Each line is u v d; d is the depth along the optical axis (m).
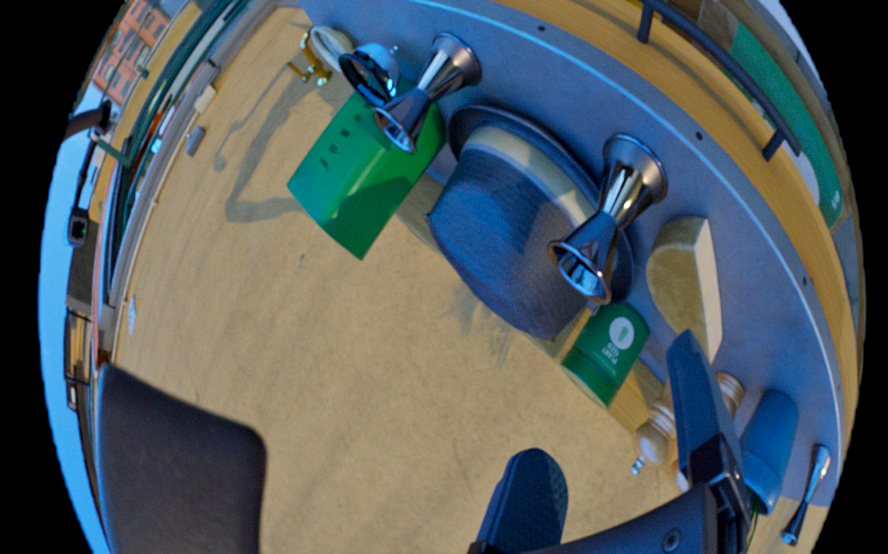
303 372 0.648
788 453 0.126
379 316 0.626
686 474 0.054
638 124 0.160
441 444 0.556
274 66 0.943
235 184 0.842
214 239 0.825
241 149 0.875
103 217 1.438
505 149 0.276
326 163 0.347
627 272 0.307
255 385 0.679
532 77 0.205
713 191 0.139
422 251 0.628
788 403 0.144
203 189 0.914
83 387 1.925
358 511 0.567
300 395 0.641
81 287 1.221
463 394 0.563
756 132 0.126
